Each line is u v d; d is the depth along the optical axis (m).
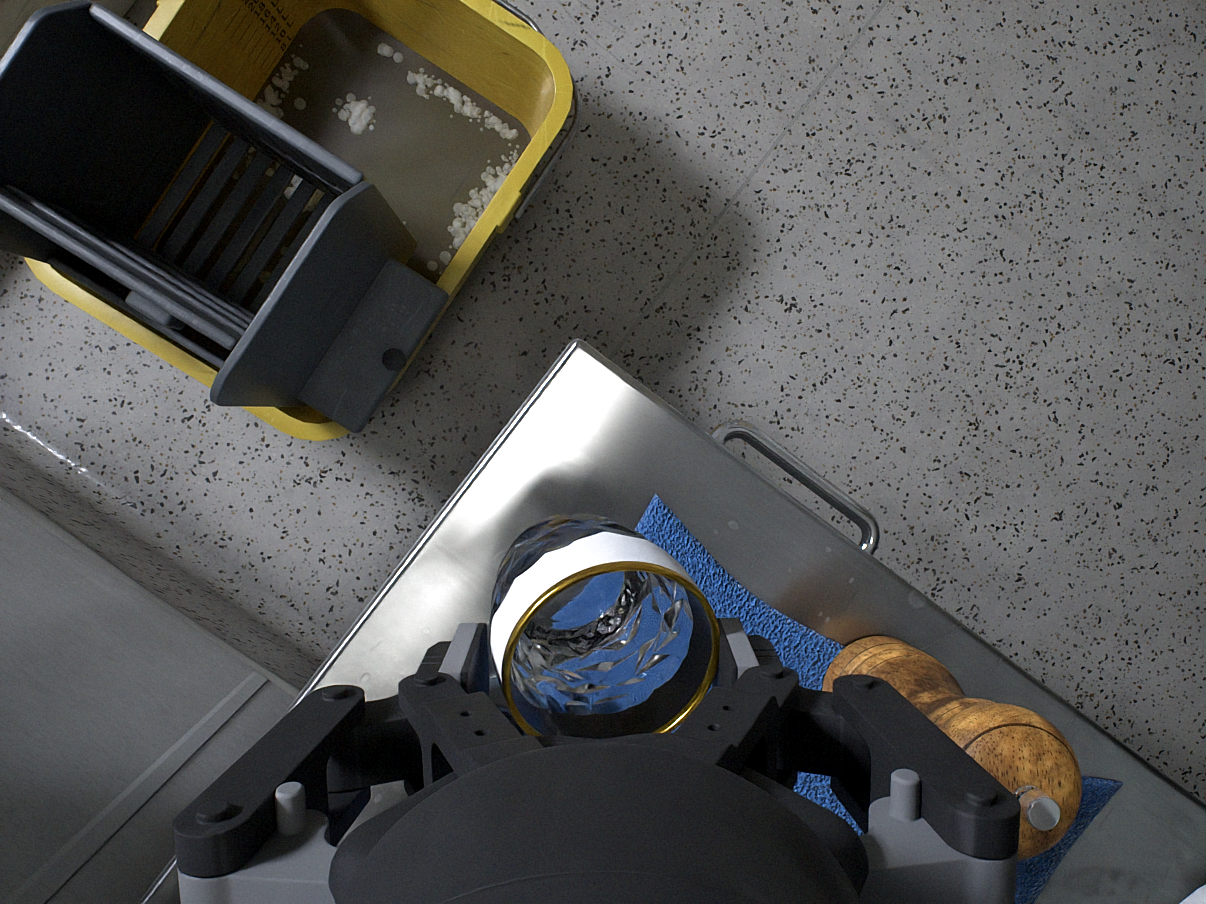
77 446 1.240
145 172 0.889
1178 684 1.370
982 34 1.302
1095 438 1.342
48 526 1.090
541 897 0.093
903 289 1.311
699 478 0.392
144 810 0.761
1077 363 1.335
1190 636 1.368
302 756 0.176
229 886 0.152
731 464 0.393
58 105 0.718
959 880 0.154
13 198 0.680
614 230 1.278
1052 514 1.343
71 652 0.896
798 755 0.205
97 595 1.028
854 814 0.195
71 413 1.238
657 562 0.228
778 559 0.397
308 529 1.268
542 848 0.102
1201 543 1.362
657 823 0.107
